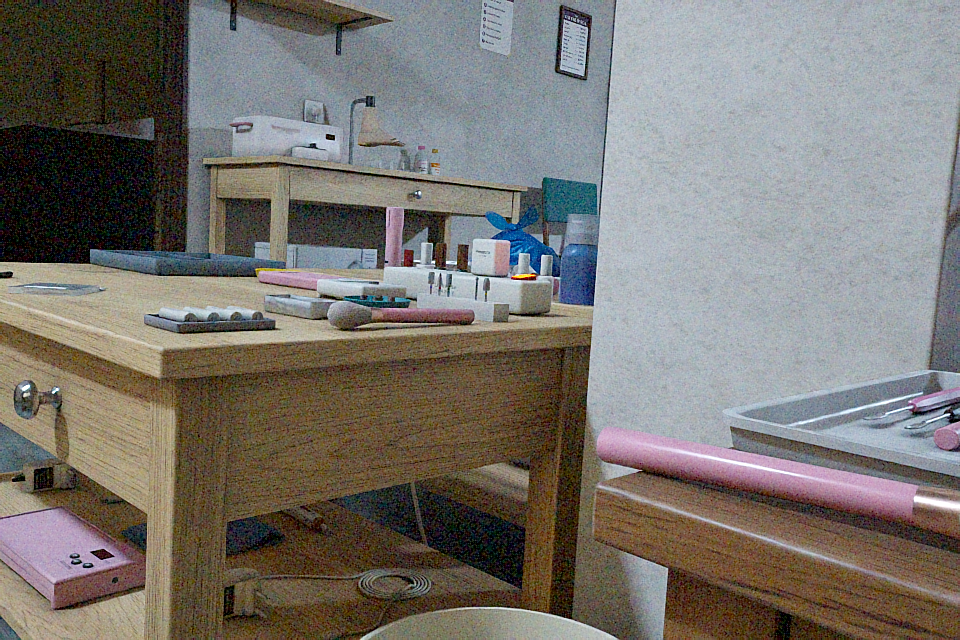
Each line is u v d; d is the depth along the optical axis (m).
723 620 0.287
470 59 3.919
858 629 0.236
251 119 2.916
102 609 0.874
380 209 3.386
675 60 0.739
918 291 0.605
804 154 0.660
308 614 0.885
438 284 0.896
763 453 0.335
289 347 0.614
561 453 0.885
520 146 4.219
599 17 4.534
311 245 3.095
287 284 1.132
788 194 0.670
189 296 0.913
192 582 0.603
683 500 0.284
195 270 1.233
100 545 0.971
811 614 0.245
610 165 0.791
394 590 0.955
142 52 5.971
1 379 0.863
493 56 4.019
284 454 0.652
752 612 0.280
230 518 0.625
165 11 3.052
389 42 3.586
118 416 0.658
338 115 3.448
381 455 0.720
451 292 0.978
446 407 0.768
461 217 3.992
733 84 0.701
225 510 0.615
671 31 0.741
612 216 0.791
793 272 0.669
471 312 0.795
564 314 1.120
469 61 3.916
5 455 1.843
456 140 3.914
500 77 4.068
